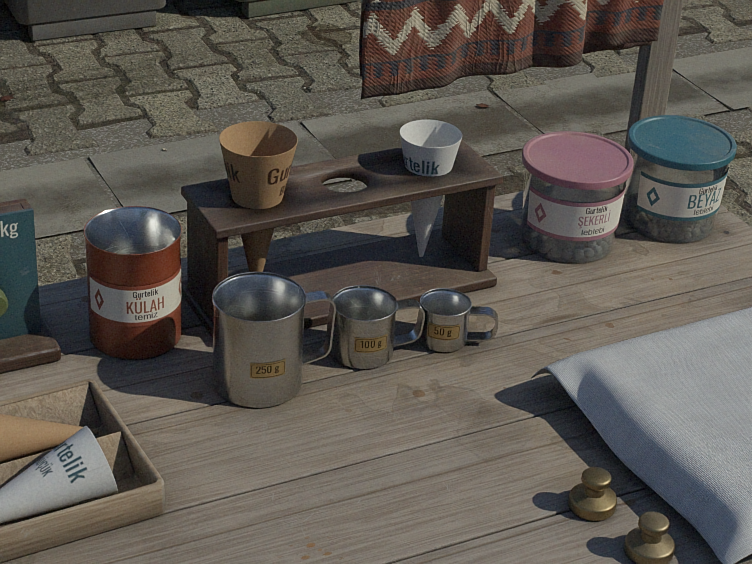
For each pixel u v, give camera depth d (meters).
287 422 1.501
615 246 1.809
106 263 1.518
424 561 1.348
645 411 1.462
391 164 1.670
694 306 1.710
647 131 1.824
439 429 1.504
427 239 1.714
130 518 1.361
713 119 3.838
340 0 4.292
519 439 1.497
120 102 3.731
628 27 1.712
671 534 1.394
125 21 4.069
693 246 1.819
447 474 1.448
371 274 1.707
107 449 1.412
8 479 1.372
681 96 3.936
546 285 1.731
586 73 4.022
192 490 1.410
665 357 1.543
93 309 1.560
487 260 1.719
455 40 1.607
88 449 1.346
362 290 1.601
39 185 3.387
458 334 1.602
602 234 1.760
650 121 1.846
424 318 1.595
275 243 1.775
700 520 1.379
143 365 1.566
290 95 3.810
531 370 1.594
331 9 4.267
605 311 1.696
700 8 4.419
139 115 3.690
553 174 1.719
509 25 1.628
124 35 4.054
